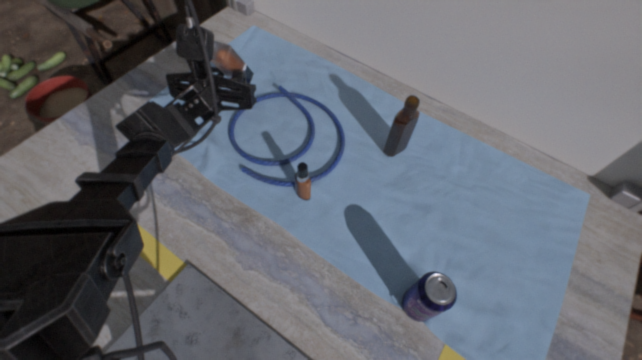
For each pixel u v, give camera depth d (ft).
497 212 2.320
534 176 2.492
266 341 1.816
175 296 1.910
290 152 2.492
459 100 2.718
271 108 2.704
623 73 1.943
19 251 0.717
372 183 2.391
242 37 3.134
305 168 2.007
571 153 2.481
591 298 2.052
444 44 2.452
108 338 1.811
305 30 3.155
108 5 7.666
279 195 2.304
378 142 2.581
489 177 2.467
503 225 2.271
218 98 1.749
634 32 1.785
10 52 6.736
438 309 1.619
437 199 2.350
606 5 1.773
